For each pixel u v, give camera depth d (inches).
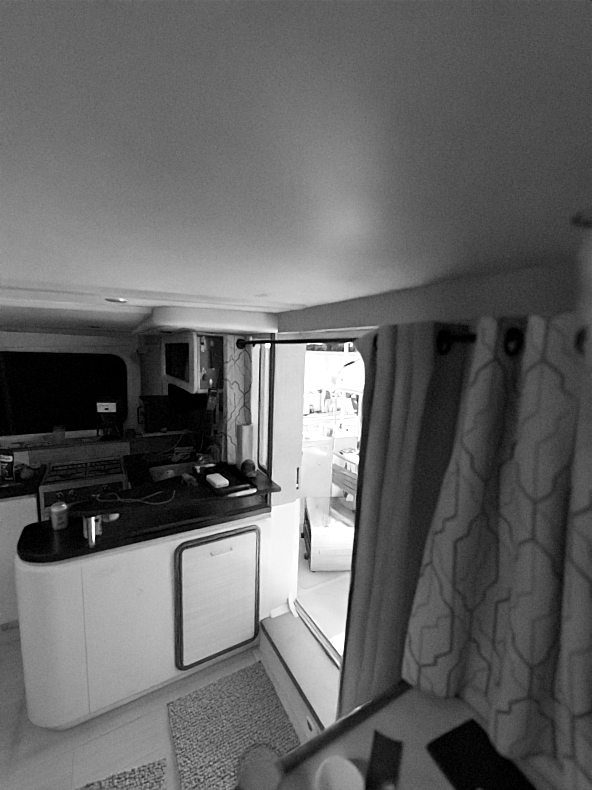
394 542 35.33
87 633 61.79
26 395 104.49
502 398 28.89
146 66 8.80
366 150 12.42
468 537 30.09
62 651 60.13
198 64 8.72
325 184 15.04
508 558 31.19
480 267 29.93
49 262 29.90
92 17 7.50
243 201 16.90
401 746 31.14
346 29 7.71
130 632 65.73
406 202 16.80
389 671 37.17
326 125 11.05
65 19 7.55
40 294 49.07
